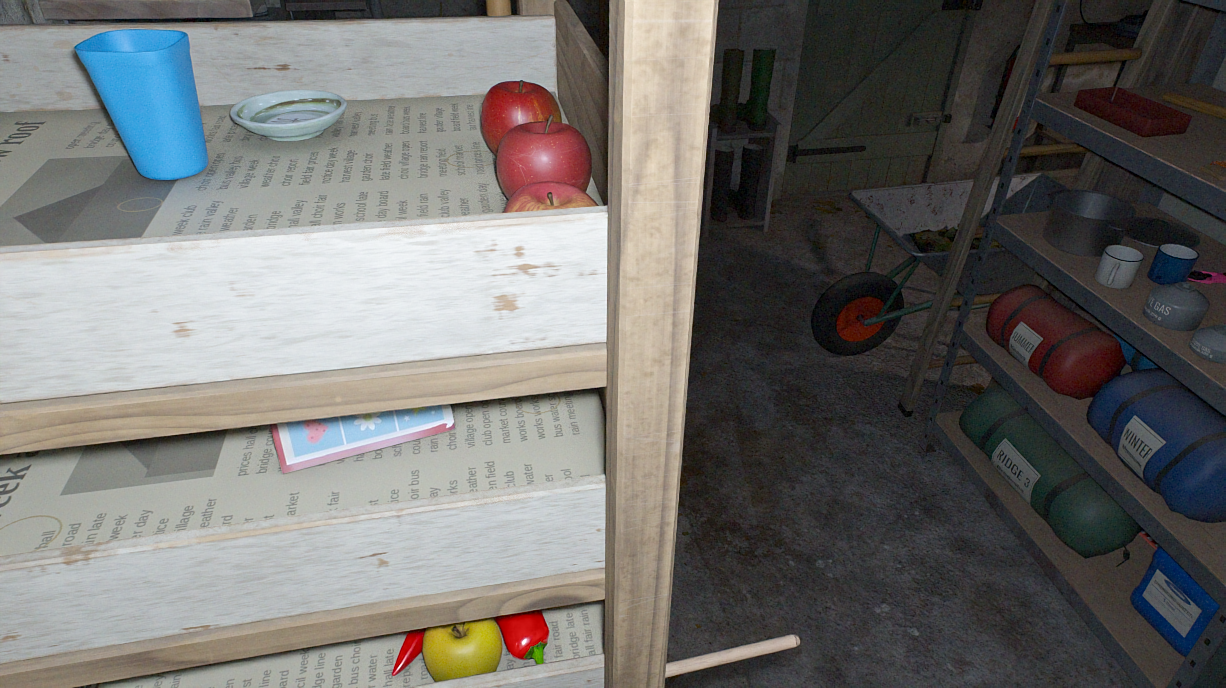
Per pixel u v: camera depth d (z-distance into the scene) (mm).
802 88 4090
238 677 721
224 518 609
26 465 655
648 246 393
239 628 547
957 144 4451
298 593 540
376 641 751
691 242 397
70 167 651
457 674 680
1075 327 2137
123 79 578
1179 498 1760
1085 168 2390
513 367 467
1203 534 1782
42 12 965
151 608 521
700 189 383
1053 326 2161
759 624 2154
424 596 569
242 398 443
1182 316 1770
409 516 521
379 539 527
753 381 3042
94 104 766
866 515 2484
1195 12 2085
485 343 459
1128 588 2103
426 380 460
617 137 375
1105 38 3978
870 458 2697
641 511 497
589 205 485
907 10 4000
